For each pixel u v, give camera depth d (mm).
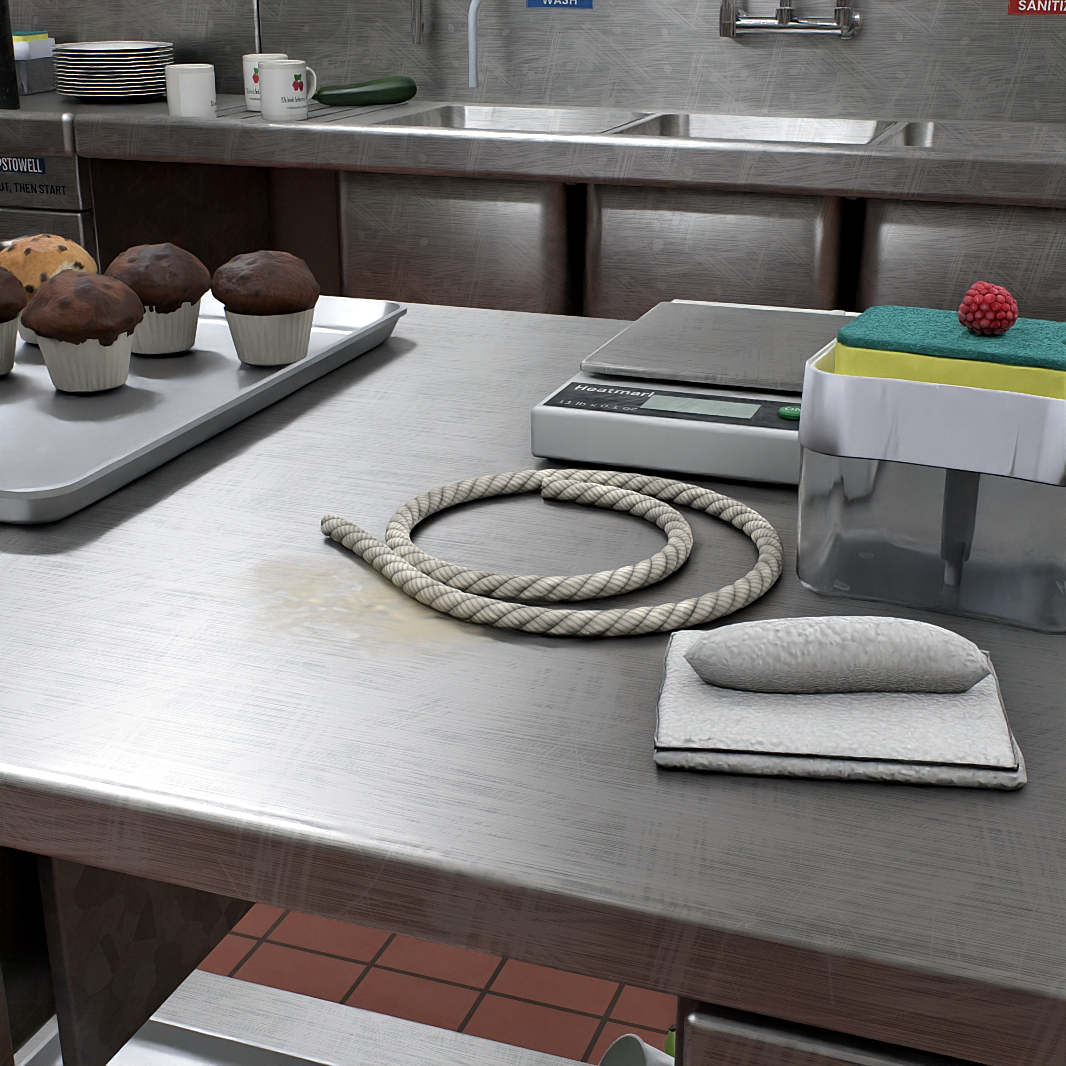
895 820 536
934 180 2187
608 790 555
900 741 559
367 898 533
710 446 854
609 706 616
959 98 2751
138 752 582
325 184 3282
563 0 2932
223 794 553
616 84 2950
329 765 572
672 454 863
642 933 499
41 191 2722
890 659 587
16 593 723
